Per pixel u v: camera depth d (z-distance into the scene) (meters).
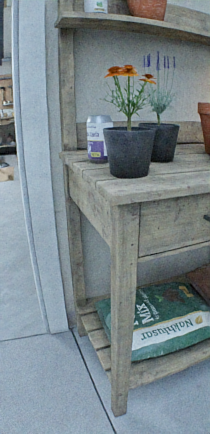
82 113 0.948
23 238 2.210
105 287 1.278
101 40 0.859
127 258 0.563
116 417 0.844
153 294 1.076
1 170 4.559
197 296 1.101
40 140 0.915
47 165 0.958
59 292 1.177
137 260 0.575
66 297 1.227
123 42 0.885
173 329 0.902
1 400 0.892
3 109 5.976
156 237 0.580
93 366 1.082
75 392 0.955
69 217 0.998
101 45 0.867
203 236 0.629
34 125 0.889
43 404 0.894
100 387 0.978
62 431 0.786
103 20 0.670
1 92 5.779
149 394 0.934
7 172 4.387
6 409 0.855
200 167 0.659
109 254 1.214
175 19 0.840
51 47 0.817
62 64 0.785
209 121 0.771
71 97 0.838
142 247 0.578
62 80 0.807
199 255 1.415
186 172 0.612
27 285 1.631
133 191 0.485
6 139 6.281
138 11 0.696
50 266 1.114
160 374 0.822
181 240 0.609
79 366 1.082
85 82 0.906
